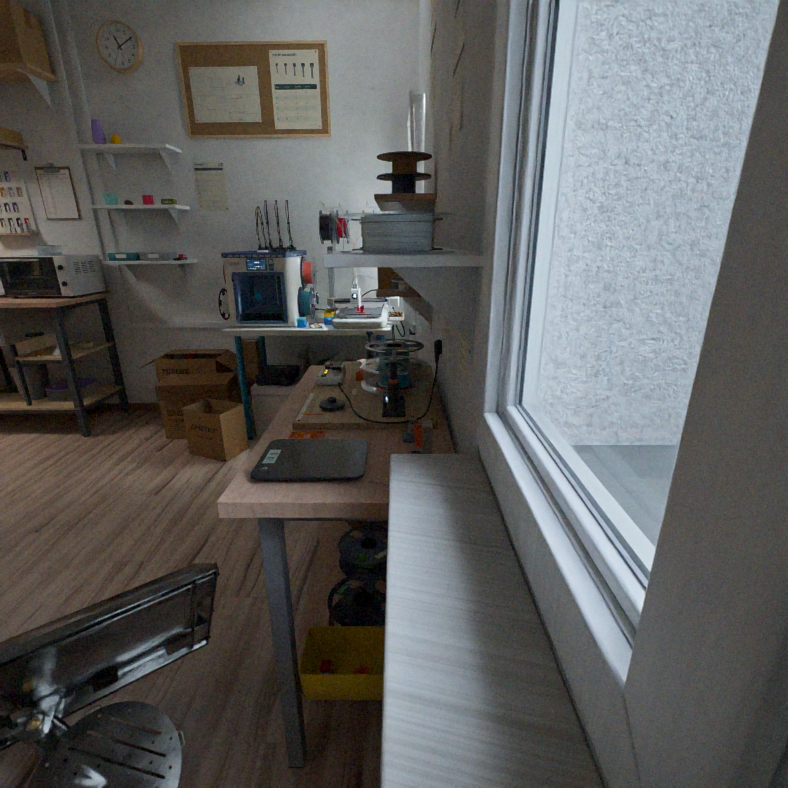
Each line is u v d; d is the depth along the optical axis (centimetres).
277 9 259.4
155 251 304.5
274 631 94.6
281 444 96.3
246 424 284.7
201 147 283.4
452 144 107.7
